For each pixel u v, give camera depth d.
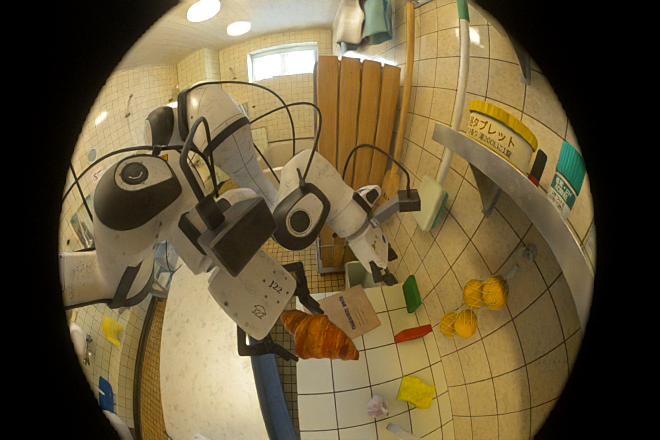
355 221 0.297
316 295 0.508
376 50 0.444
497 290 0.158
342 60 0.308
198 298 0.497
